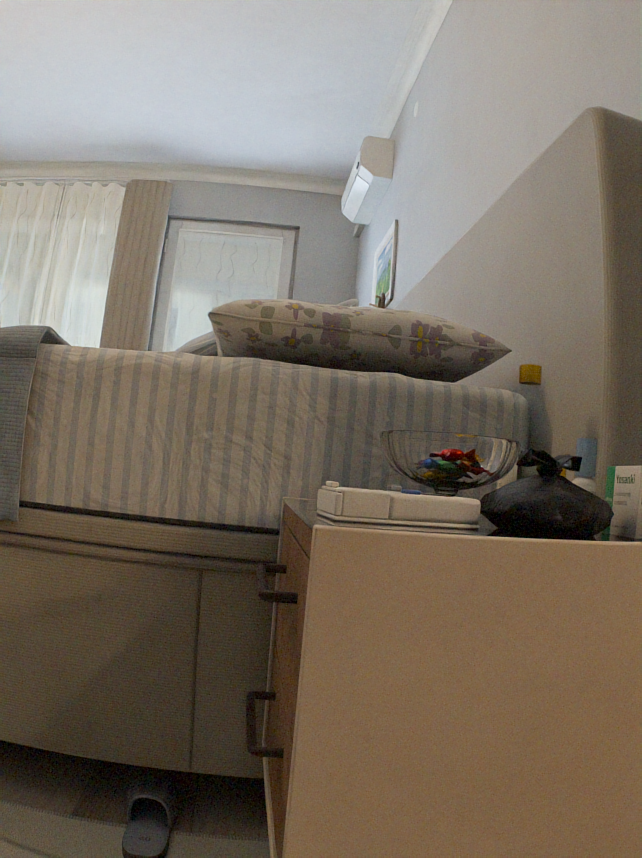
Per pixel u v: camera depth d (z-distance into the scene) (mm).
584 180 877
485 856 461
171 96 3562
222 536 916
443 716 463
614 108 1097
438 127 2567
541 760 470
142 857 737
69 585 889
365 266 4357
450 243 2310
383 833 454
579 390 884
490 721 467
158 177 4660
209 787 1030
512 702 469
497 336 1241
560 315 961
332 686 456
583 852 470
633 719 480
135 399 923
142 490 918
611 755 477
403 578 465
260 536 925
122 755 883
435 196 2569
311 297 4742
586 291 875
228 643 909
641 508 545
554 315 983
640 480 547
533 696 471
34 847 714
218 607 910
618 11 1023
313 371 961
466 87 2158
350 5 2590
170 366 932
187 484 925
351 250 4791
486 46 1915
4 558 880
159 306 4663
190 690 900
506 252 1213
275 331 992
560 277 965
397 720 459
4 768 937
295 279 4737
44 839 743
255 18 2744
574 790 472
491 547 473
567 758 472
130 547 904
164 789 908
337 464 948
